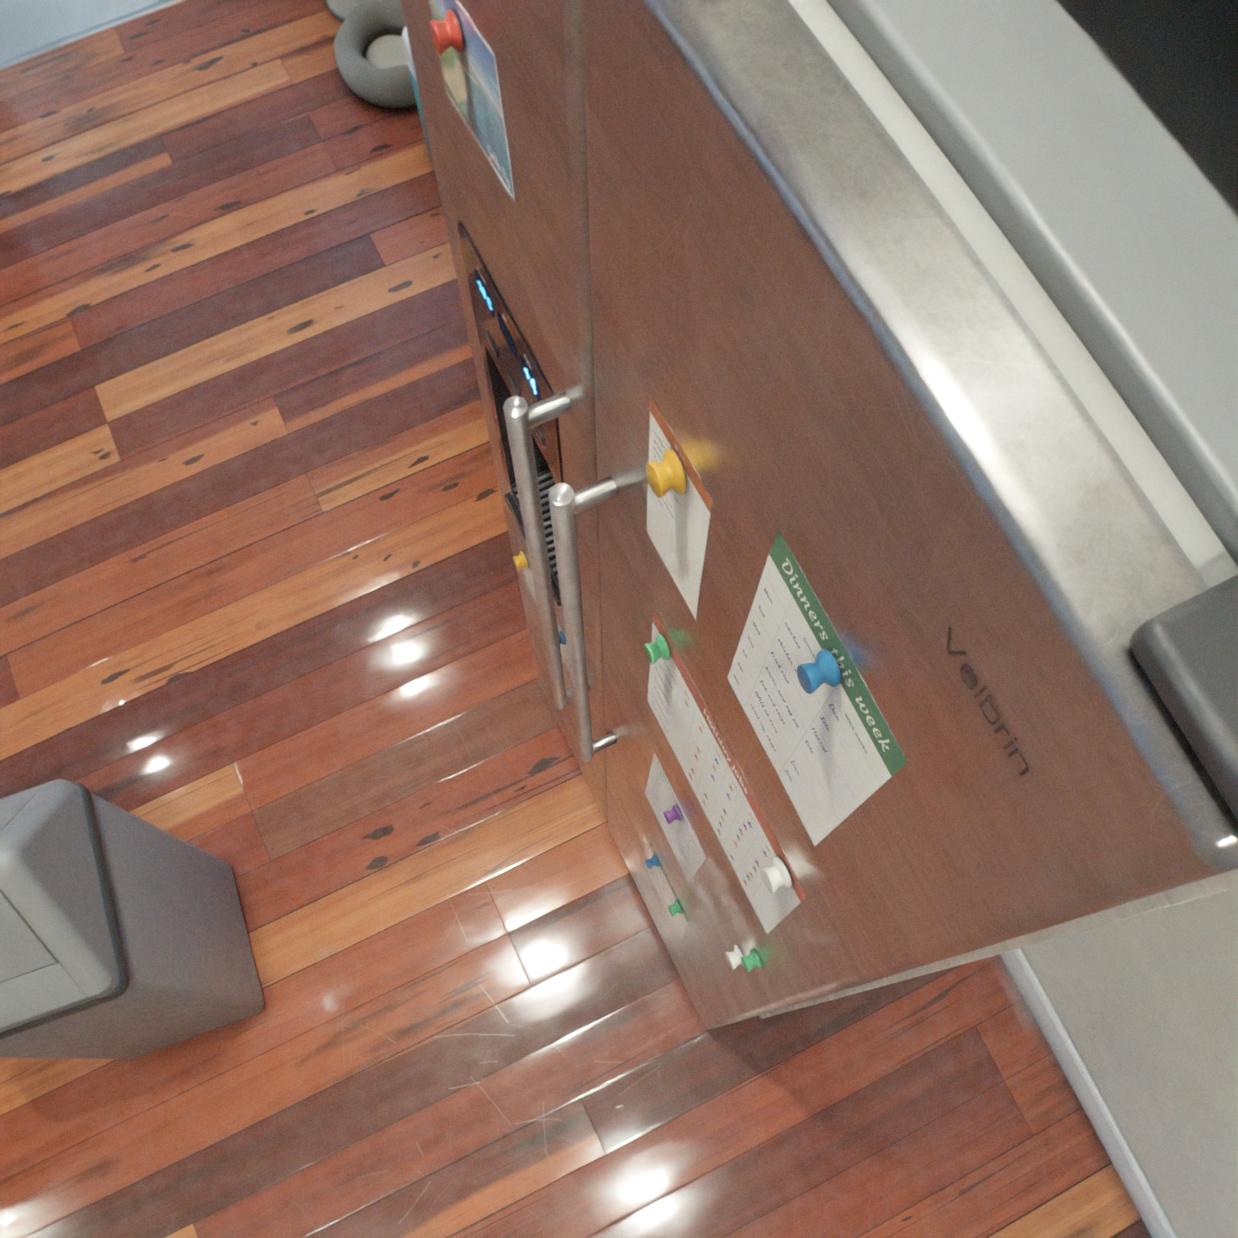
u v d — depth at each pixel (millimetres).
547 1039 1993
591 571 1003
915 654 405
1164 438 319
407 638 2217
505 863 2085
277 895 2066
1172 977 1482
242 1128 1945
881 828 531
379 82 2540
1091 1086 1889
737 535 547
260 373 2399
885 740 474
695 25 359
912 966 592
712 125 368
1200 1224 1709
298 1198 1912
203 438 2351
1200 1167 1630
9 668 2196
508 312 834
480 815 2112
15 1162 1924
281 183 2557
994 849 413
